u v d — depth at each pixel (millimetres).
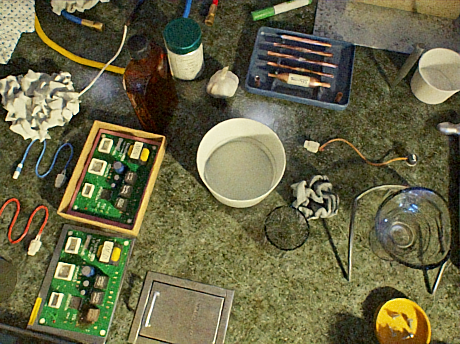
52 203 679
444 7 806
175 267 641
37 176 697
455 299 626
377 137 730
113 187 670
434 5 807
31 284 630
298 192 641
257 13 811
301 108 751
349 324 611
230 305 618
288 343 601
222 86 718
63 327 603
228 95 733
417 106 754
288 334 605
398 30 817
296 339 603
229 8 839
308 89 763
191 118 742
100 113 744
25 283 631
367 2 838
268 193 629
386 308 617
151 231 663
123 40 801
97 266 637
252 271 640
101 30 805
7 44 783
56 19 826
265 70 779
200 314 613
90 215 663
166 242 656
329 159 713
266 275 637
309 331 607
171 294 624
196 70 753
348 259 626
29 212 673
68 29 816
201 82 771
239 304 621
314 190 664
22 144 720
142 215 662
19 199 682
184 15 815
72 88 739
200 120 740
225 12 835
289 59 789
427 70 774
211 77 736
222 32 816
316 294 627
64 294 621
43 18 826
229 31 817
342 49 798
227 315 613
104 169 690
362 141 726
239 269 641
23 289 627
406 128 737
